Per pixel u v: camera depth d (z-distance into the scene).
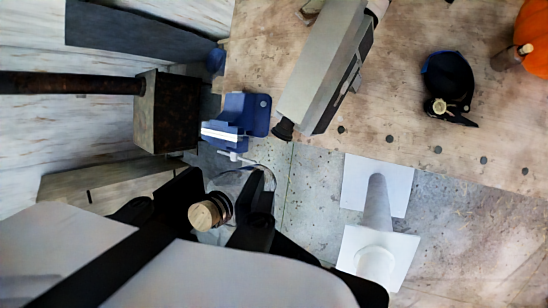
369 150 0.402
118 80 1.018
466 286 0.813
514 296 0.581
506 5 0.170
